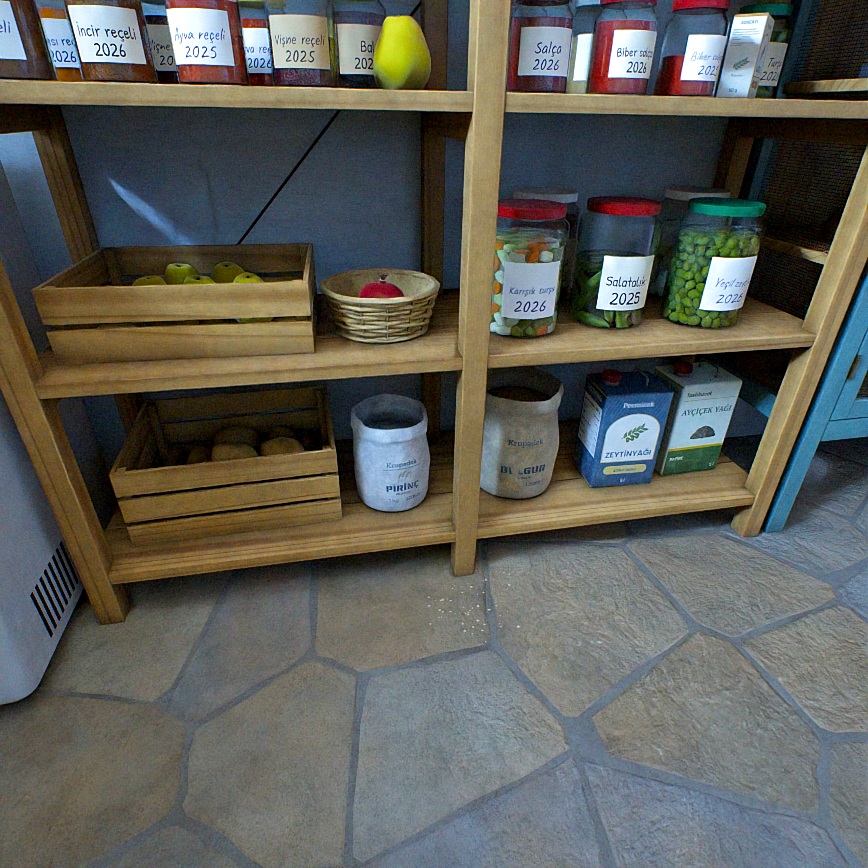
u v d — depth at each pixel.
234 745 0.866
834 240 1.004
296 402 1.317
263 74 0.860
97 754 0.850
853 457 1.627
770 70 1.027
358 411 1.179
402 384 1.409
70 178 1.008
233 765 0.840
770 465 1.205
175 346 0.896
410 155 1.153
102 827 0.765
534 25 0.769
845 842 0.764
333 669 0.985
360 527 1.135
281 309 0.894
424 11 0.991
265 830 0.765
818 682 0.979
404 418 1.231
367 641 1.039
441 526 1.141
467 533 1.128
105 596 1.027
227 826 0.769
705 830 0.773
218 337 0.900
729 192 1.150
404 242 1.236
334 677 0.971
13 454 0.887
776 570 1.217
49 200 1.065
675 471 1.310
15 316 0.784
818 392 1.146
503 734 0.888
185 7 0.672
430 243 1.194
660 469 1.305
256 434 1.194
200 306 0.871
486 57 0.722
